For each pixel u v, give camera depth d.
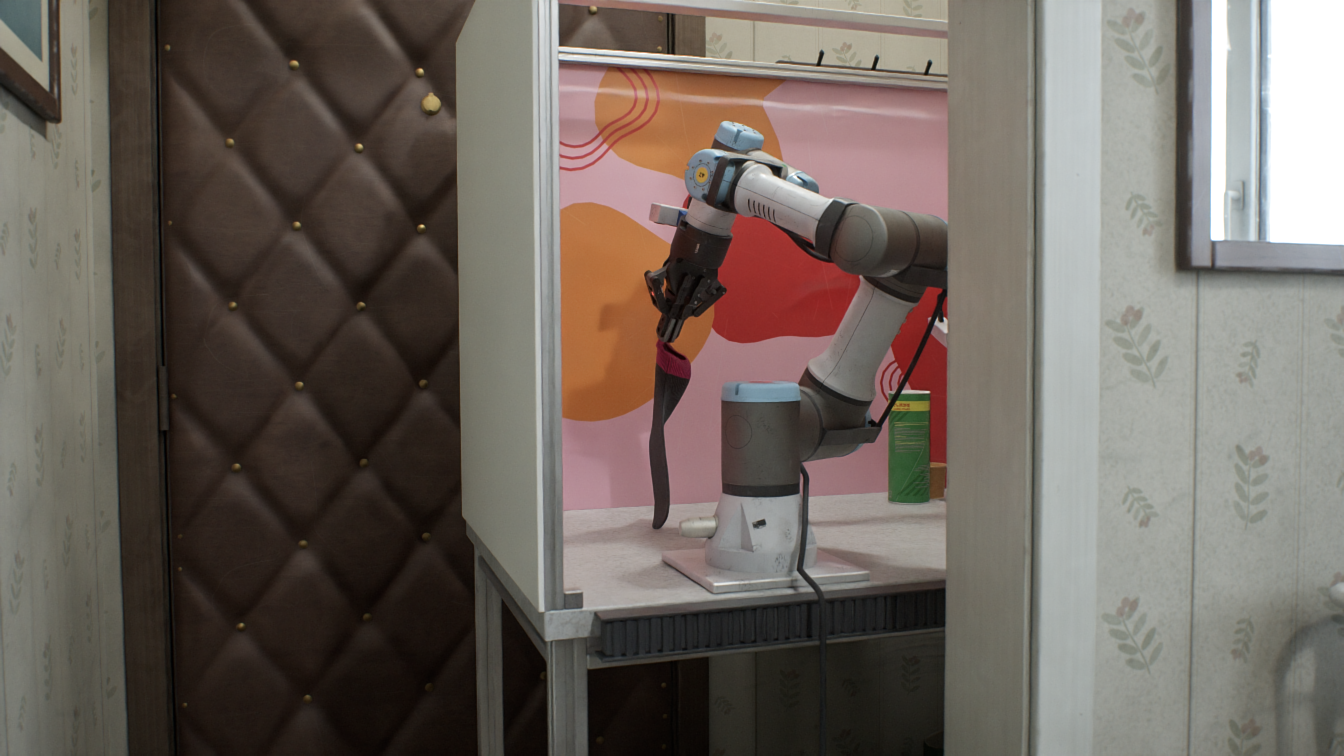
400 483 1.796
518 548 1.157
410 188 1.783
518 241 1.121
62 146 1.450
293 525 1.751
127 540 1.670
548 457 1.053
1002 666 0.970
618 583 1.178
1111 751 0.976
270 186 1.718
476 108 1.398
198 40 1.670
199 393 1.692
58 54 1.347
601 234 1.675
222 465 1.716
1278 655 1.036
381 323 1.783
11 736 1.143
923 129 1.842
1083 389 0.934
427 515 1.815
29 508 1.247
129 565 1.672
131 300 1.658
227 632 1.728
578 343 1.671
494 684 1.607
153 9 1.664
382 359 1.779
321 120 1.734
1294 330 1.026
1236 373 1.005
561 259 1.657
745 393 1.192
